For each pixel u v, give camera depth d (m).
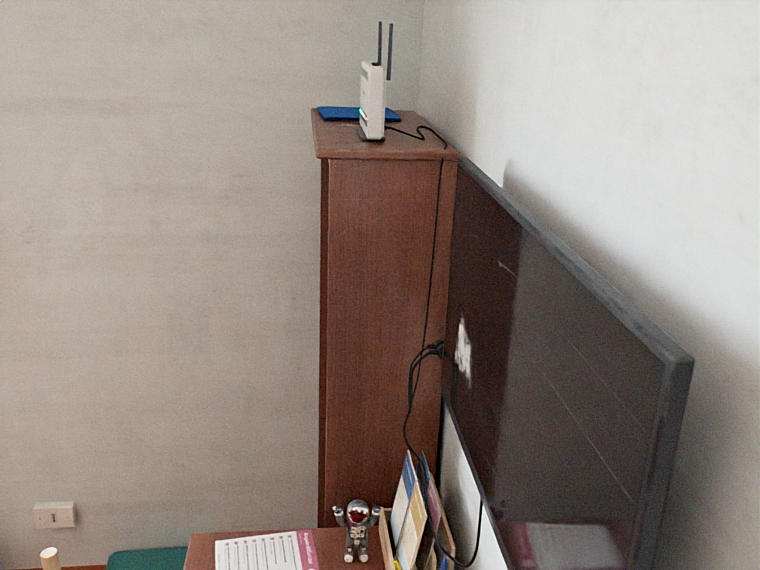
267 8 1.874
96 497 2.340
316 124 1.651
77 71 1.883
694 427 0.604
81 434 2.255
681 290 0.623
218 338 2.187
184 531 2.421
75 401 2.213
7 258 2.038
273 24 1.889
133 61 1.887
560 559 0.717
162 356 2.189
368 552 1.568
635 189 0.707
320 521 2.369
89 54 1.872
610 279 0.764
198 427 2.288
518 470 0.852
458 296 1.169
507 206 0.895
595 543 0.632
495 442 0.951
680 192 0.625
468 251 1.100
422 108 1.926
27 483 2.297
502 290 0.916
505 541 0.907
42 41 1.851
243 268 2.116
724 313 0.561
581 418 0.661
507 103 1.140
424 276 1.489
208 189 2.024
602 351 0.615
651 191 0.676
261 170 2.019
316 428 2.332
